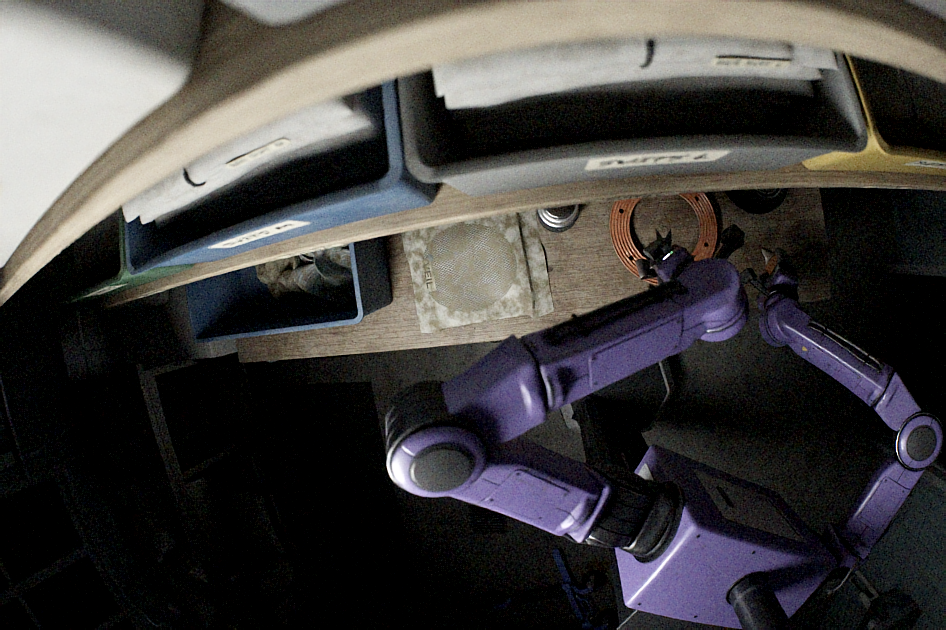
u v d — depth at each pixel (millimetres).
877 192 1236
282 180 372
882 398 354
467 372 351
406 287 886
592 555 1783
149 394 1208
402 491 1957
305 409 2016
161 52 83
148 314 1019
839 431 1423
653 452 568
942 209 785
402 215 435
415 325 892
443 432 299
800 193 669
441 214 425
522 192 405
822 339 457
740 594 334
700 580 365
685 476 491
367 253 768
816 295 687
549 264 816
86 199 127
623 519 409
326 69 97
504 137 373
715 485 487
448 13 85
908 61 60
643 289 780
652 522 420
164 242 414
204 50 102
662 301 344
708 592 364
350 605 2193
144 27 71
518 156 258
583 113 311
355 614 2200
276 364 2031
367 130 309
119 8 58
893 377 343
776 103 264
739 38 186
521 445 380
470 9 83
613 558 613
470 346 1784
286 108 115
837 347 435
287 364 2013
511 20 87
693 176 364
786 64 188
